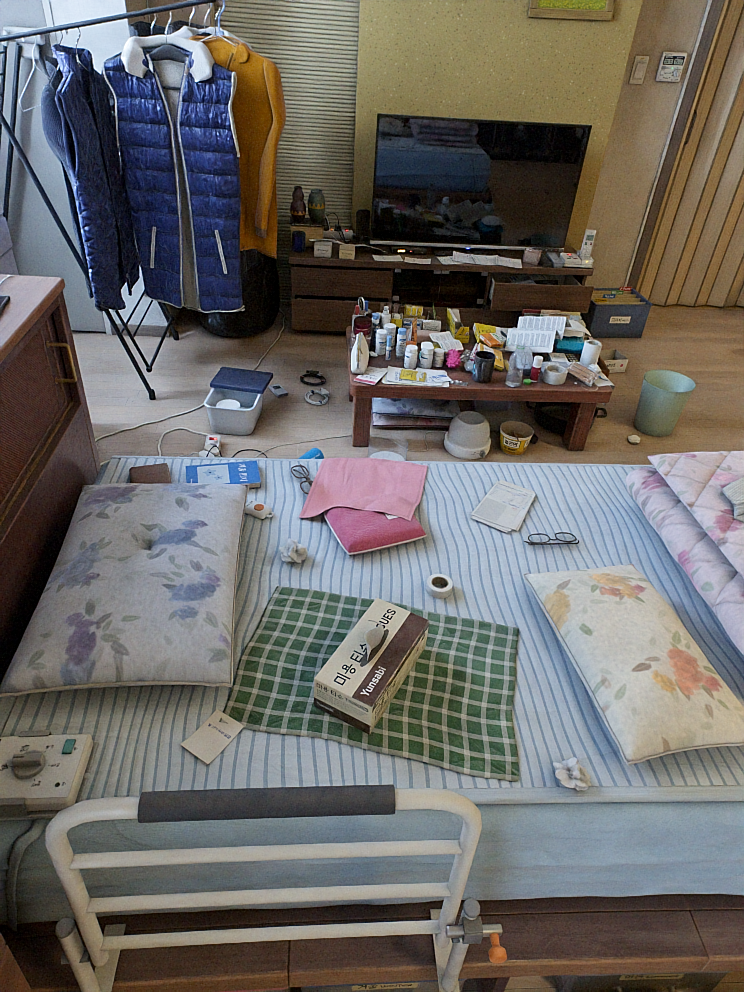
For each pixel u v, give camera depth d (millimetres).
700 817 1106
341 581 1457
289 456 2812
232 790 772
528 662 1310
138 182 2610
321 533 1581
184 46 2438
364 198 3764
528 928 1195
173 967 1118
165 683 1158
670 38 3558
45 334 1551
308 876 1094
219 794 766
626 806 1103
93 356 3419
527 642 1350
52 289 1510
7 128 2458
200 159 2571
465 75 3458
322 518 1626
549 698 1246
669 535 1497
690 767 1155
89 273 2618
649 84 3670
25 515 1393
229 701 1195
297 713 1184
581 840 1100
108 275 2674
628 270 4247
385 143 3377
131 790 1060
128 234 2821
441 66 3429
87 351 3459
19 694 1126
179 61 2419
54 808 1017
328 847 843
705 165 3993
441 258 3614
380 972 1135
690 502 1497
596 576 1388
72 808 757
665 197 4008
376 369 2757
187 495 1489
